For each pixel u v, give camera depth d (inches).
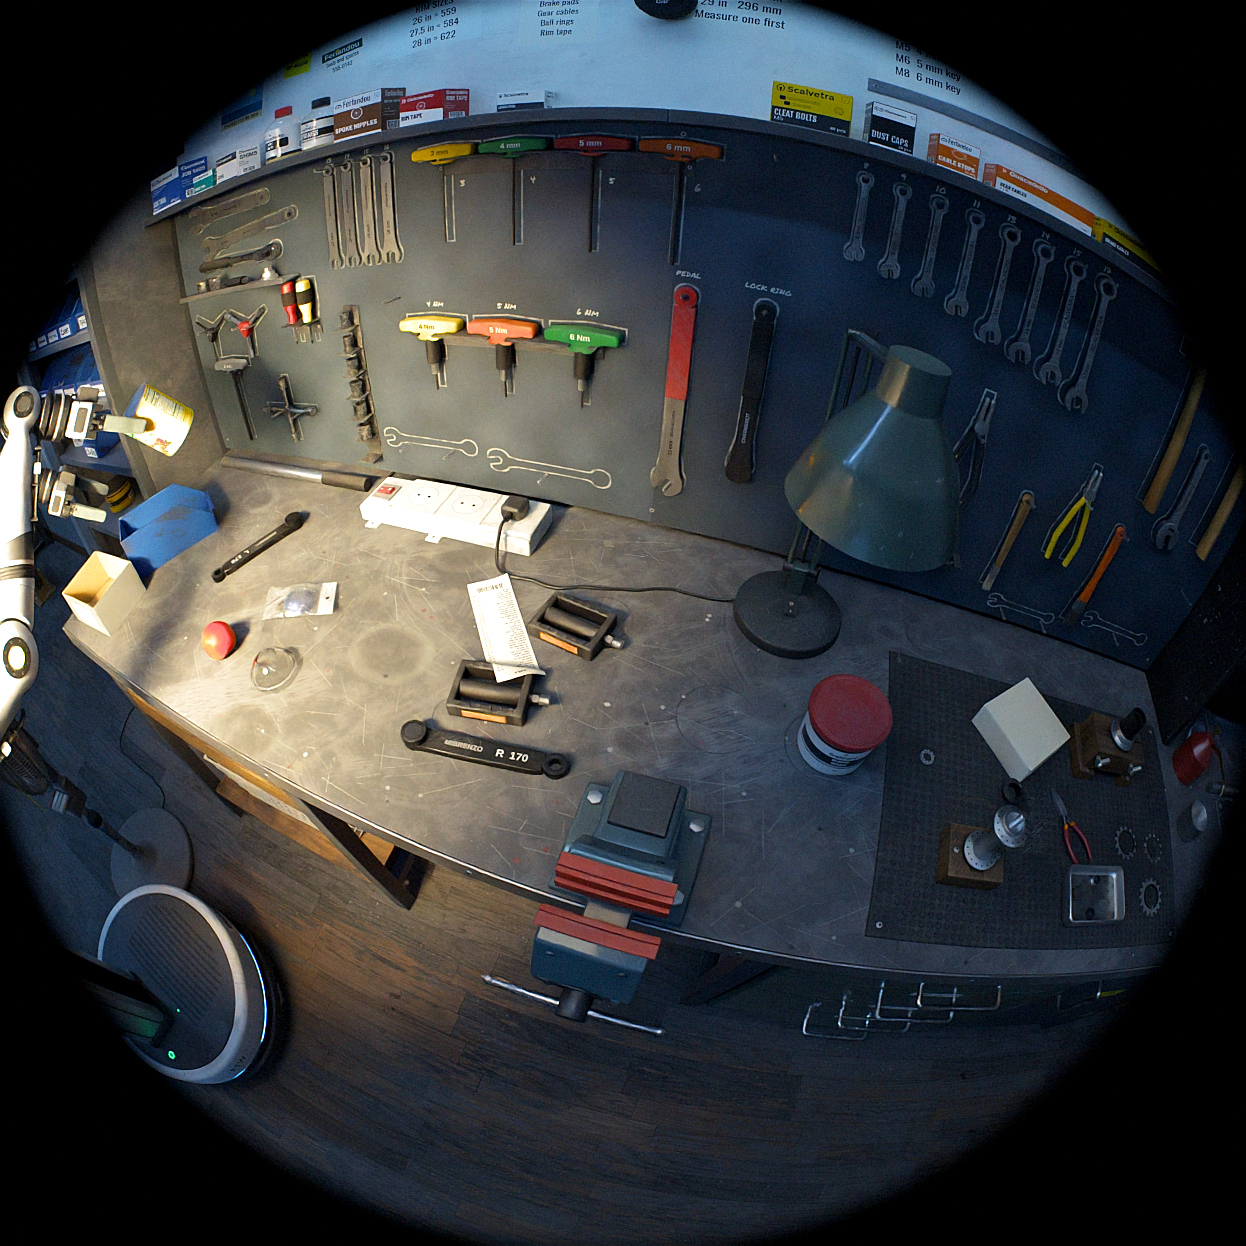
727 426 30.88
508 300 28.81
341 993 43.23
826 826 24.44
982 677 30.18
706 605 33.32
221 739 25.57
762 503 33.72
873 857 23.30
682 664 30.46
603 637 30.60
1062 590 29.70
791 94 15.19
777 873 22.97
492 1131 35.42
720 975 31.46
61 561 82.43
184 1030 28.97
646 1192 31.36
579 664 30.21
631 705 28.67
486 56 17.96
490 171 22.98
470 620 31.90
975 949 19.64
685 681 29.74
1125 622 28.85
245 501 39.26
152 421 22.56
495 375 32.67
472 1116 36.33
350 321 31.88
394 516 36.40
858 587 34.92
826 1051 41.26
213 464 43.31
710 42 15.65
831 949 20.48
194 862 49.52
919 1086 36.83
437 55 17.94
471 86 19.57
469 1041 41.83
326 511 38.23
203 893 47.29
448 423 36.21
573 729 27.63
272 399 38.63
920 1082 37.14
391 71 18.76
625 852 19.29
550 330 28.53
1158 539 23.37
